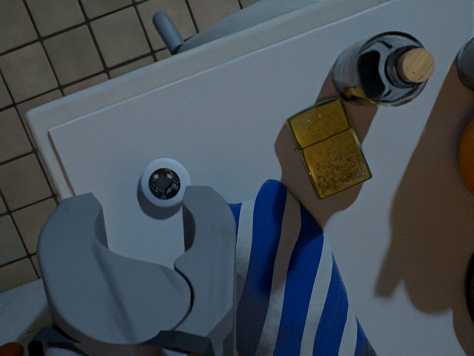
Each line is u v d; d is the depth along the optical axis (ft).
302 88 1.134
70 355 0.612
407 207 1.184
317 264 1.161
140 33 3.789
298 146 1.111
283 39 1.126
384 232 1.191
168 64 1.125
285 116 1.141
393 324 1.225
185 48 2.064
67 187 1.153
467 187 1.093
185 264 0.693
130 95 1.130
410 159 1.168
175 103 1.127
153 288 0.653
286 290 1.161
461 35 1.132
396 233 1.192
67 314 0.615
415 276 1.210
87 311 0.619
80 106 1.128
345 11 1.124
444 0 1.120
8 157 3.879
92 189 1.146
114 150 1.136
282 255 1.152
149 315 0.614
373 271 1.203
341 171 1.116
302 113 1.100
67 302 0.632
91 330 0.594
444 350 1.241
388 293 1.213
